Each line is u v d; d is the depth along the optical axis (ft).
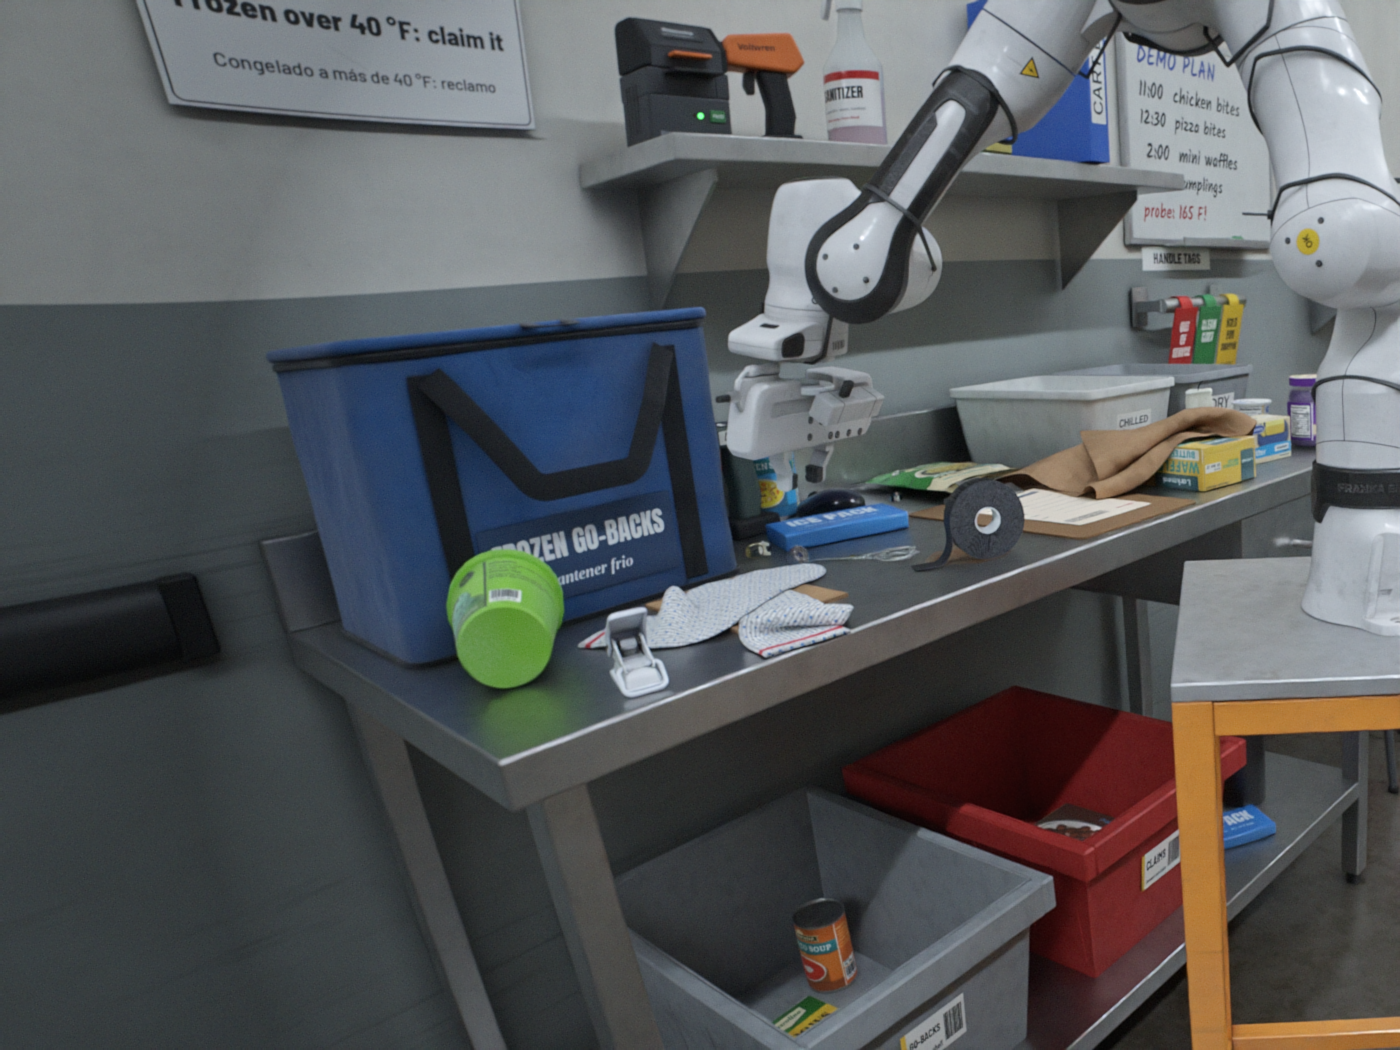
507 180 3.548
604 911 2.430
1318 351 9.411
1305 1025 4.498
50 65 2.493
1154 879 4.959
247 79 2.806
